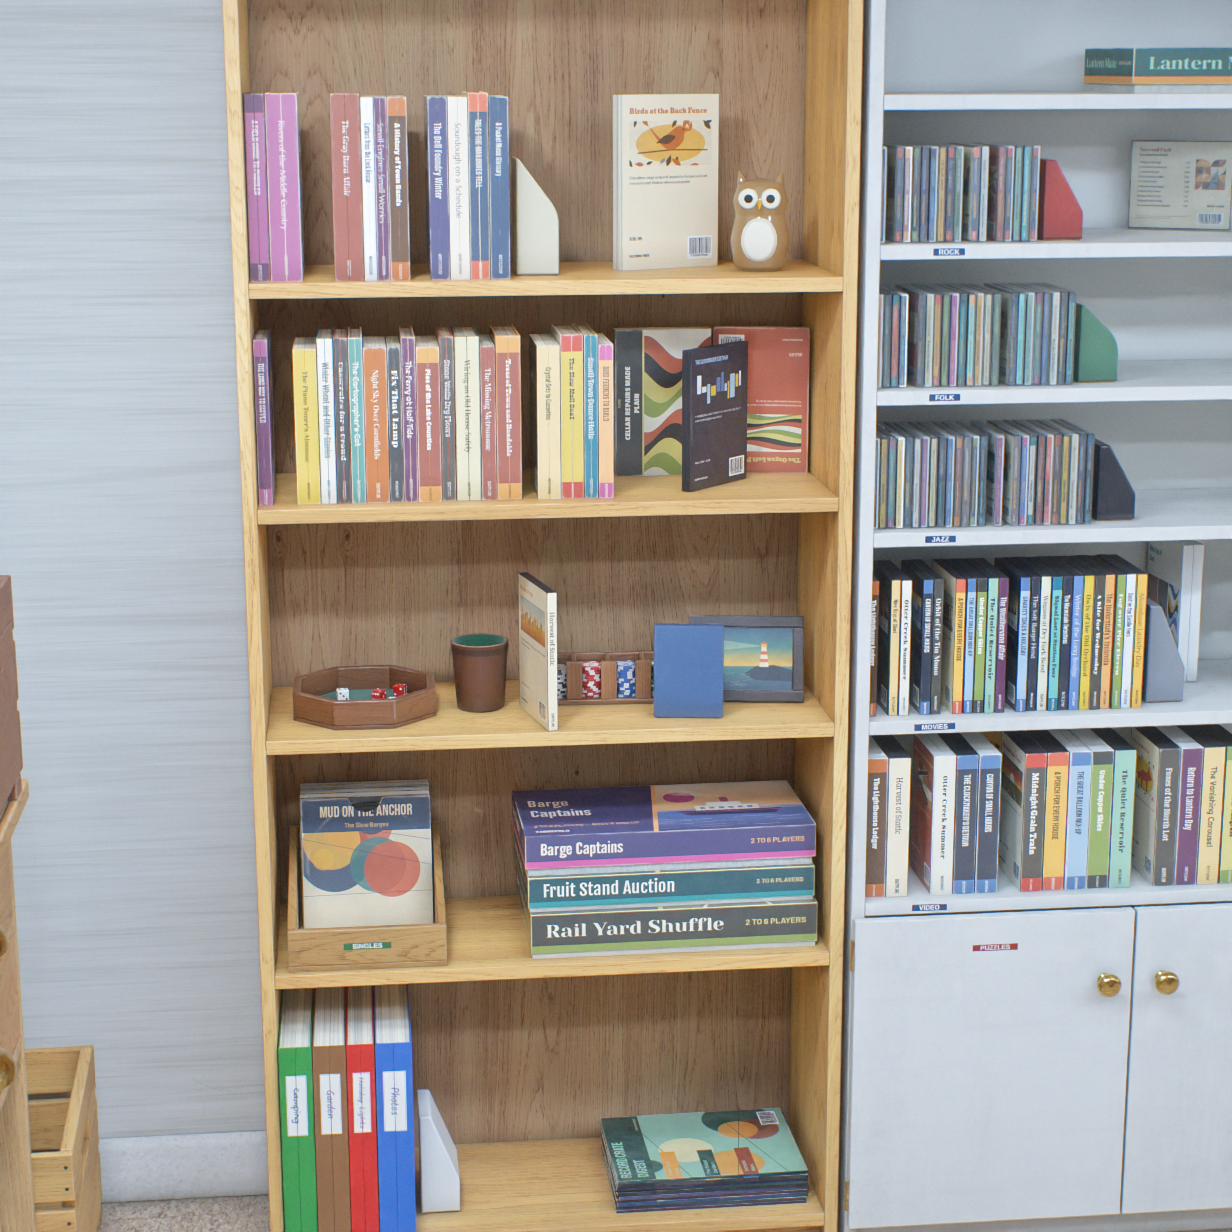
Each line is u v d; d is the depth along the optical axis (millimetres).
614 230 3156
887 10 3261
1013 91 3298
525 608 3214
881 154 3023
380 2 3184
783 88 3270
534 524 3372
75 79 3190
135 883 3457
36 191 3218
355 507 3059
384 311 3280
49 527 3324
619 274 3096
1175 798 3295
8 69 3177
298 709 3200
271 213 2983
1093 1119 3351
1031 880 3298
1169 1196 3392
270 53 3184
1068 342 3133
